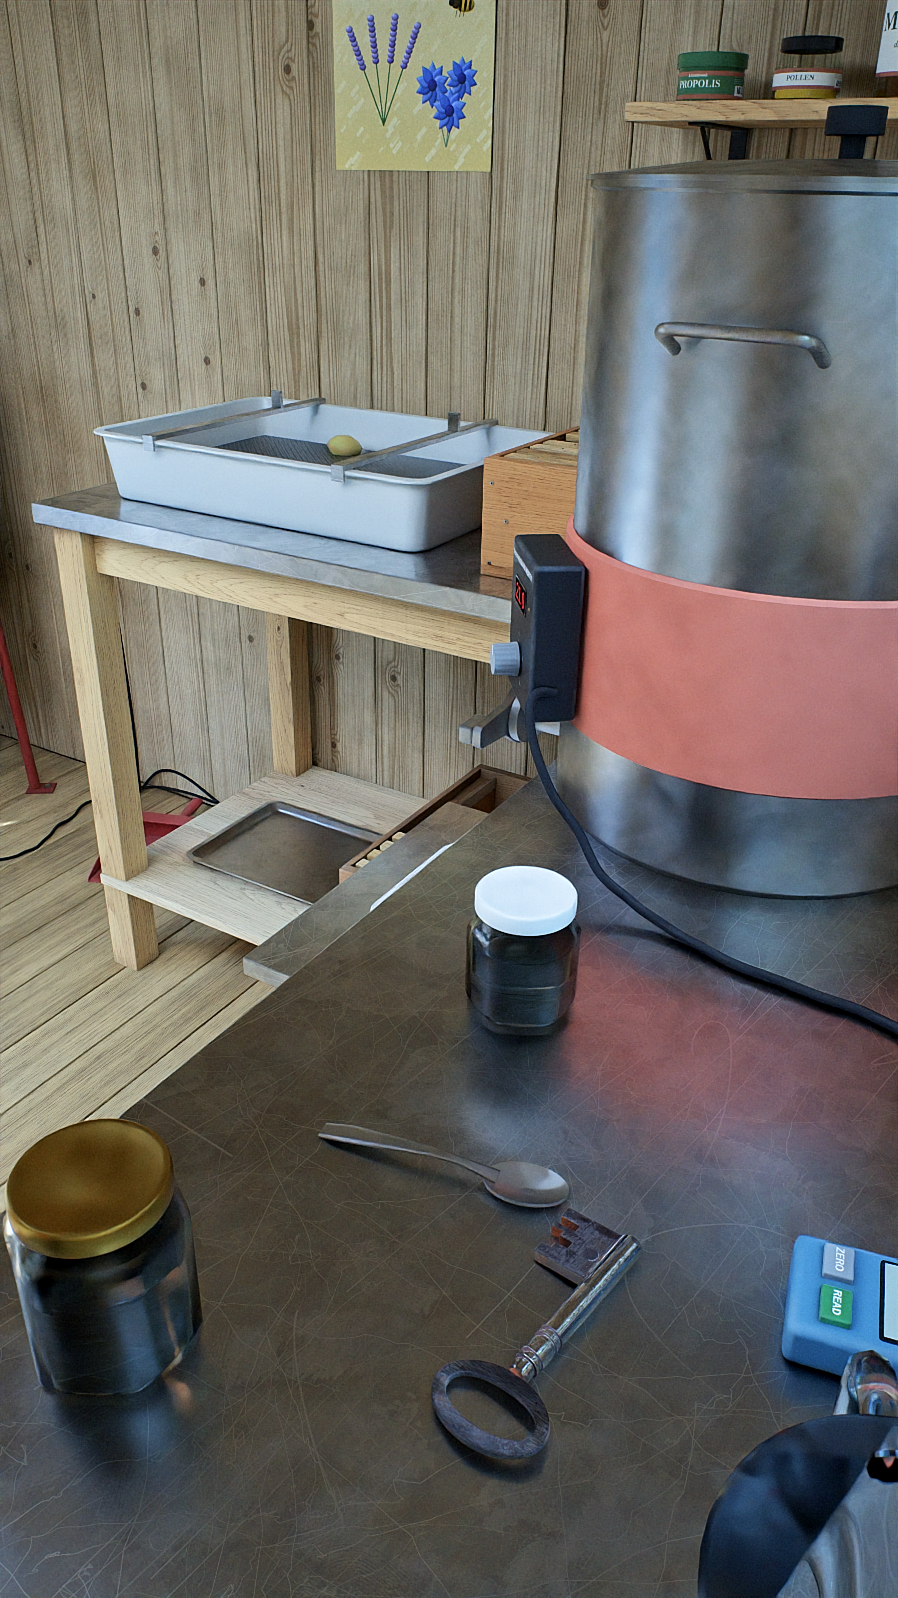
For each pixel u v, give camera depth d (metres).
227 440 2.043
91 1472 0.456
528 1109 0.640
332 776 2.498
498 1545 0.435
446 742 2.340
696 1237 0.564
